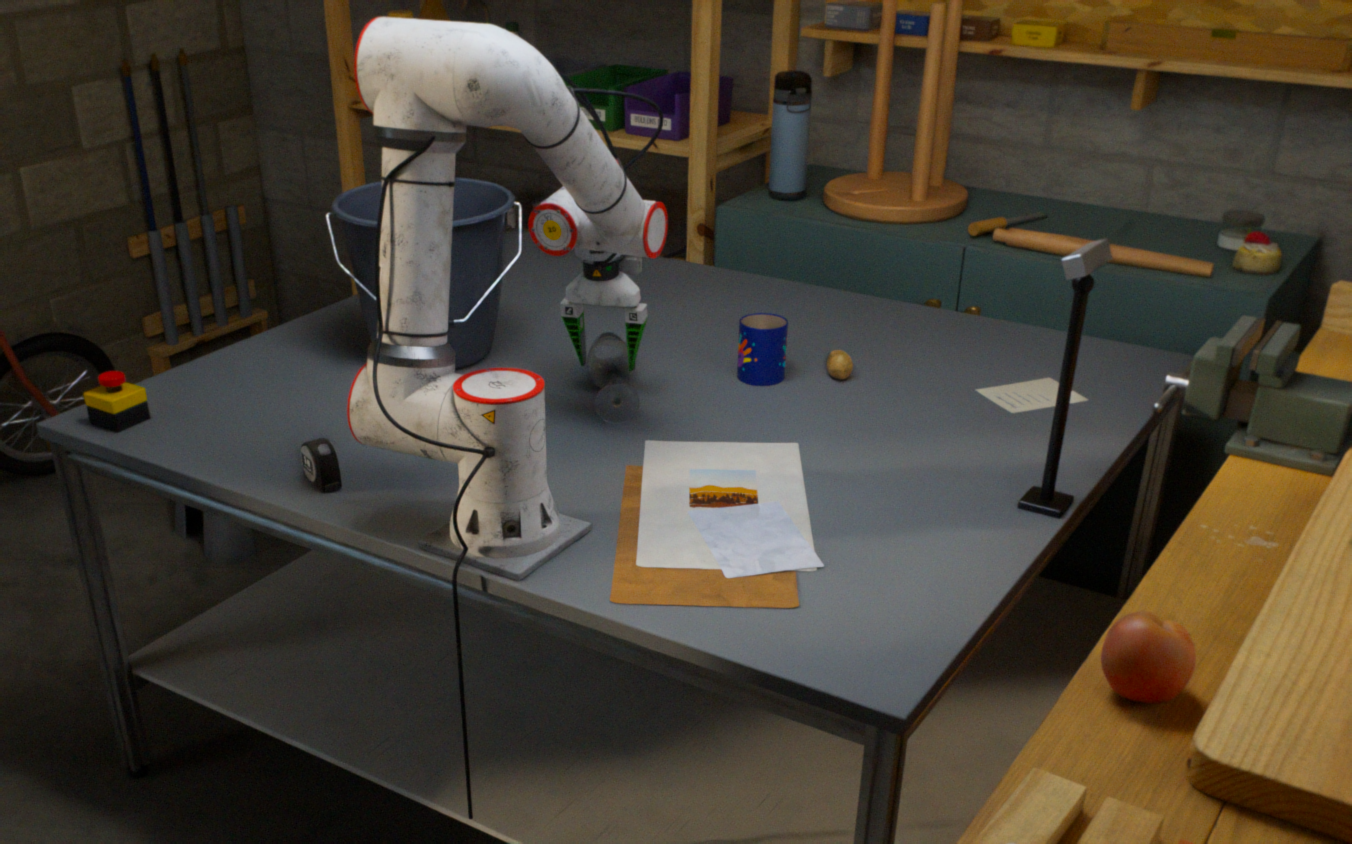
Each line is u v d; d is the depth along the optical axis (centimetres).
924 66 276.6
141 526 348.8
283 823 249.5
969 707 238.0
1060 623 261.0
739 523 192.6
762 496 199.9
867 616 171.9
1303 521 155.9
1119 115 288.2
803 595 176.4
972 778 221.3
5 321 381.1
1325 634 128.7
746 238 299.7
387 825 248.8
